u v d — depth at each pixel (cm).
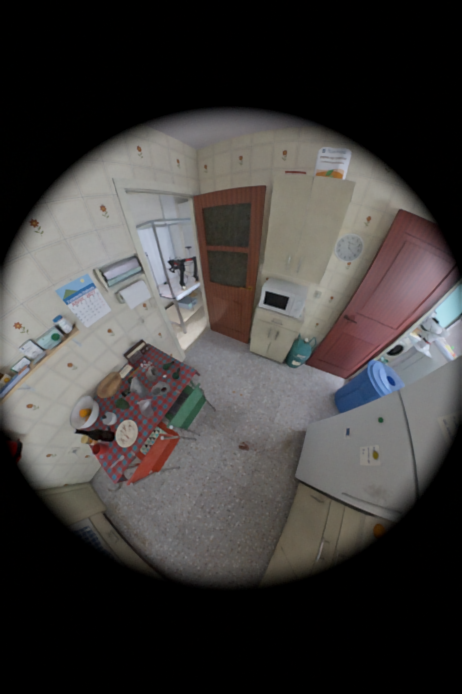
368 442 43.3
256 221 88.2
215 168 71.1
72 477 62.1
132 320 99.6
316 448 83.4
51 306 42.7
